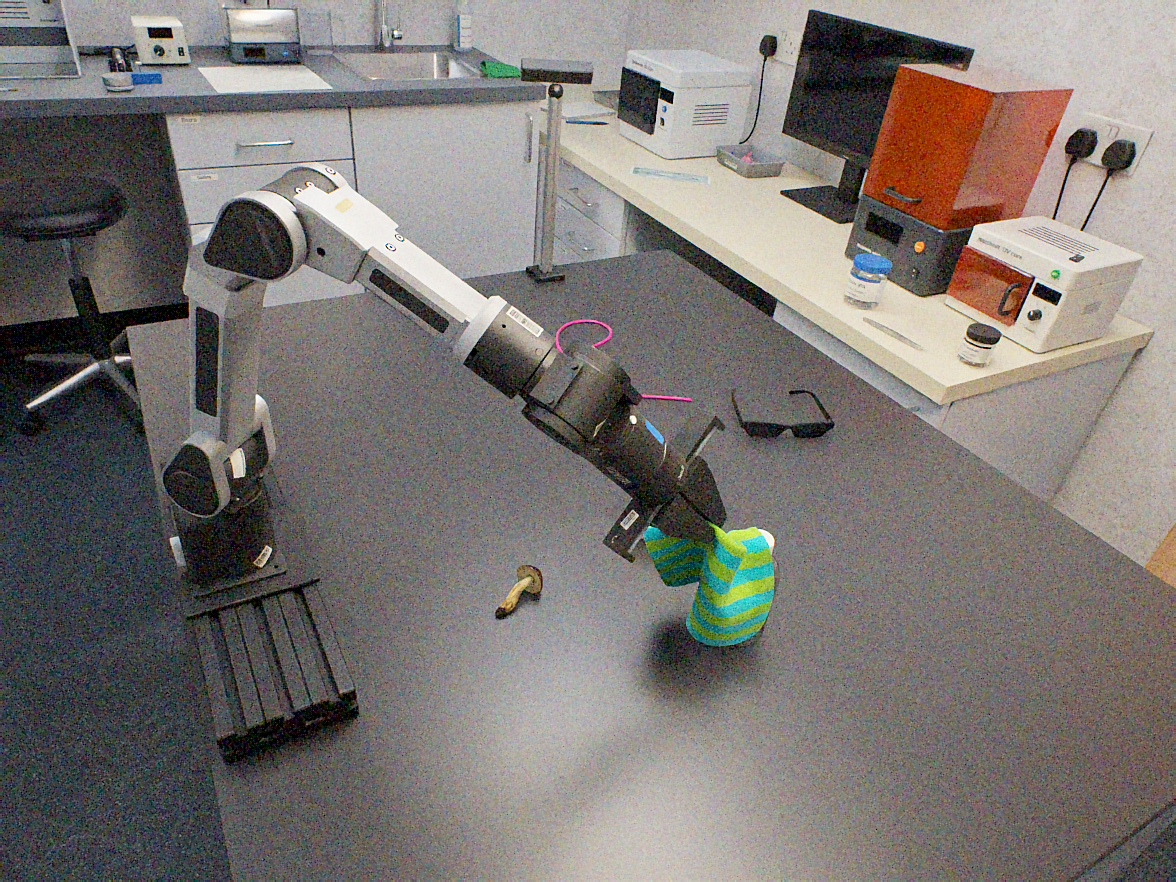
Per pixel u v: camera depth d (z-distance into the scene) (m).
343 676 0.730
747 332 1.455
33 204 1.973
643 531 0.693
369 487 1.013
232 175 2.026
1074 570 0.993
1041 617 0.921
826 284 1.612
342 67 2.235
